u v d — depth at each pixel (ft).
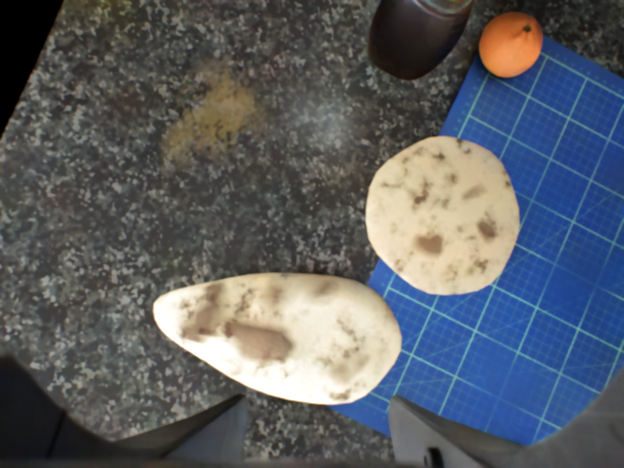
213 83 1.310
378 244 1.314
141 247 1.253
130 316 1.237
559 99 1.430
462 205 1.353
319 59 1.354
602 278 1.404
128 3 1.297
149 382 1.231
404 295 1.325
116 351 1.227
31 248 1.219
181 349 1.247
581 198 1.415
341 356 1.253
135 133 1.274
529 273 1.377
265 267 1.291
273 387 1.242
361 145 1.351
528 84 1.421
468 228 1.350
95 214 1.245
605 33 1.476
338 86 1.356
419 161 1.347
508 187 1.379
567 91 1.435
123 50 1.286
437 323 1.331
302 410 1.275
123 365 1.226
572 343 1.377
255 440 1.254
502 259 1.360
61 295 1.220
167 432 0.285
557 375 1.364
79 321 1.221
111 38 1.284
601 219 1.418
